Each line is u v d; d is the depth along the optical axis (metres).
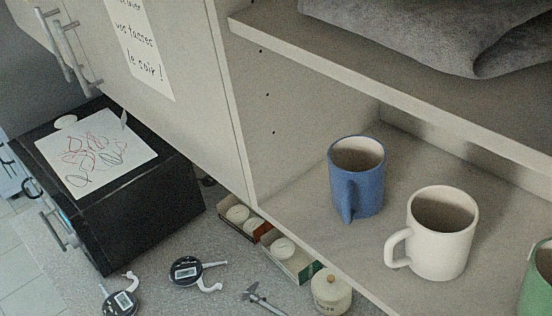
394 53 0.453
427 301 0.597
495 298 0.590
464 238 0.559
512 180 0.720
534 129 0.355
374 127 0.854
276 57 0.631
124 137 1.450
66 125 1.516
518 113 0.371
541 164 0.342
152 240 1.451
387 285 0.619
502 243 0.647
